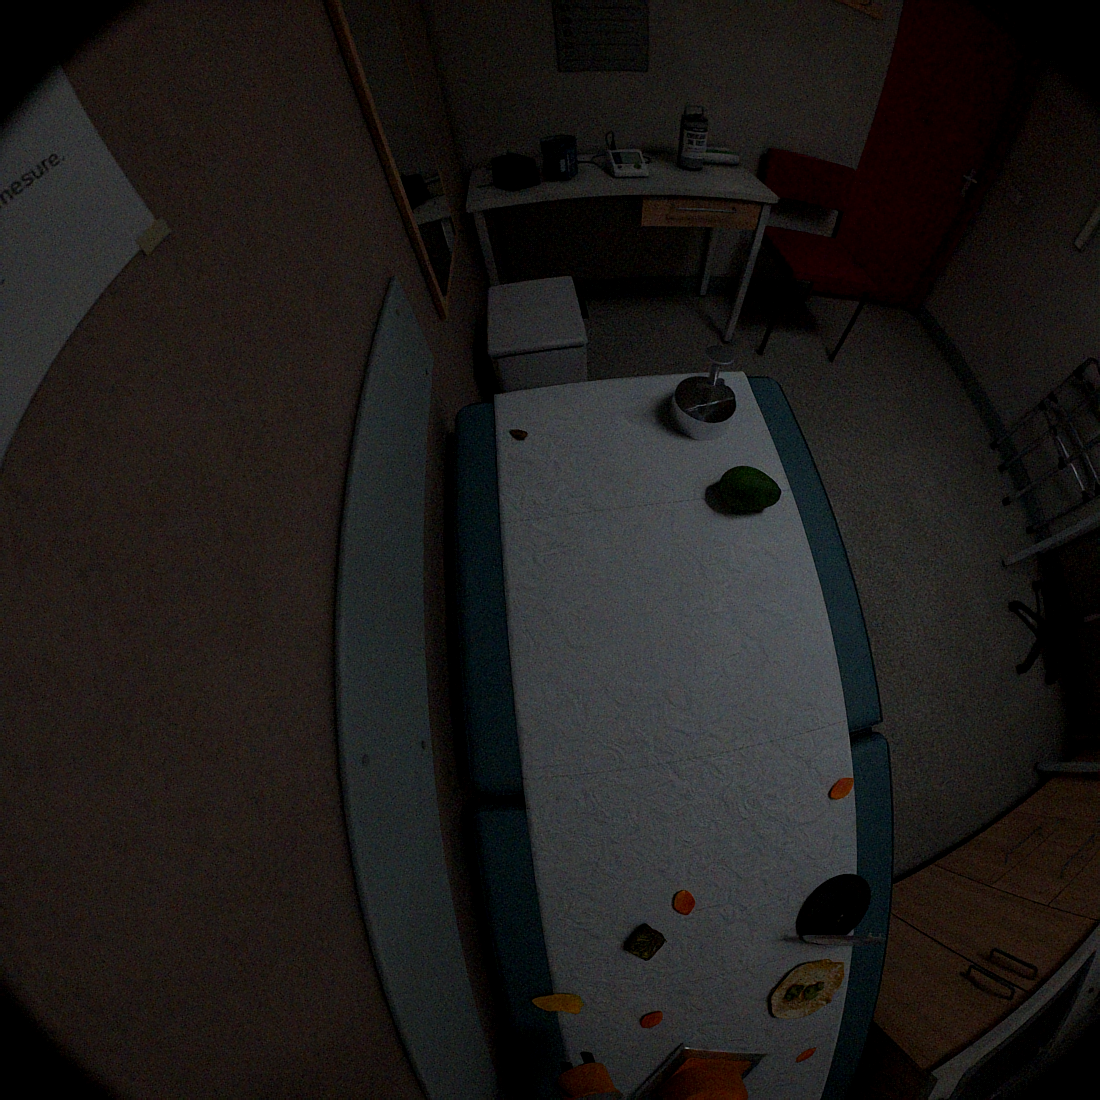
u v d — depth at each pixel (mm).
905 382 1524
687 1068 291
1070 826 441
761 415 674
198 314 174
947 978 300
